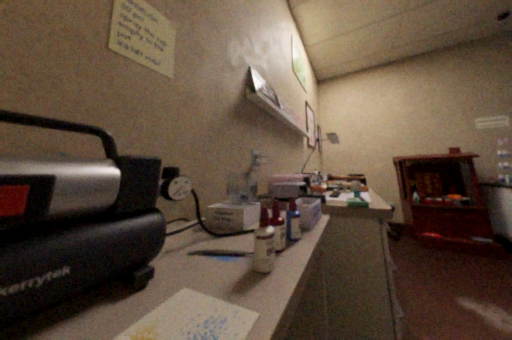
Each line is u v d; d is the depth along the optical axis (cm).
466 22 204.5
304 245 29.3
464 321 93.5
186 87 53.5
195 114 55.7
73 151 31.0
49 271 14.1
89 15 34.7
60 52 30.7
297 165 155.0
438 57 246.4
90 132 19.4
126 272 19.6
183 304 16.7
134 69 40.9
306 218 37.5
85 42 33.7
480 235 172.2
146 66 43.3
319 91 316.3
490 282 125.2
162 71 46.9
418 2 178.4
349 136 280.4
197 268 23.1
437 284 123.3
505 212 174.2
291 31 176.5
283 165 123.1
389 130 257.2
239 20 85.8
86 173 17.1
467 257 160.6
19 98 26.5
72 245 15.7
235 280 20.3
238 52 82.3
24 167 14.2
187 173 51.1
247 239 32.5
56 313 16.2
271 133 108.9
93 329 14.4
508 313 98.2
